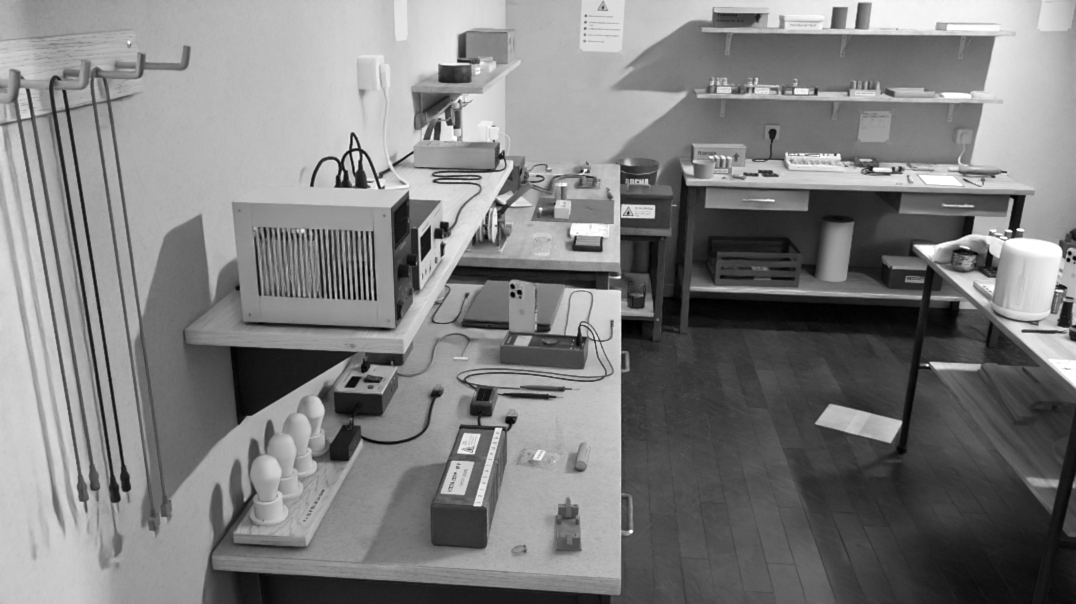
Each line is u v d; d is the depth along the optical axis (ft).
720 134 15.342
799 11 14.619
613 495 4.967
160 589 3.960
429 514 4.765
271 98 4.981
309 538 4.476
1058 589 8.565
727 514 9.642
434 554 4.435
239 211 3.919
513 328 7.073
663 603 8.247
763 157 15.407
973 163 15.160
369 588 4.644
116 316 3.508
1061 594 8.497
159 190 3.798
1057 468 8.289
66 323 3.011
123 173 3.517
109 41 3.295
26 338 2.979
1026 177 15.165
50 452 3.134
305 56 5.495
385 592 4.643
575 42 15.055
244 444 4.803
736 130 15.299
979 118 14.924
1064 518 7.217
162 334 3.872
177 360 4.016
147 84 3.671
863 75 14.853
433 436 5.578
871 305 16.031
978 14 14.424
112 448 3.522
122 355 3.563
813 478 10.377
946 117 14.960
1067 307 7.866
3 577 2.924
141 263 3.676
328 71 5.941
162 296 3.858
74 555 3.305
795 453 10.922
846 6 14.539
